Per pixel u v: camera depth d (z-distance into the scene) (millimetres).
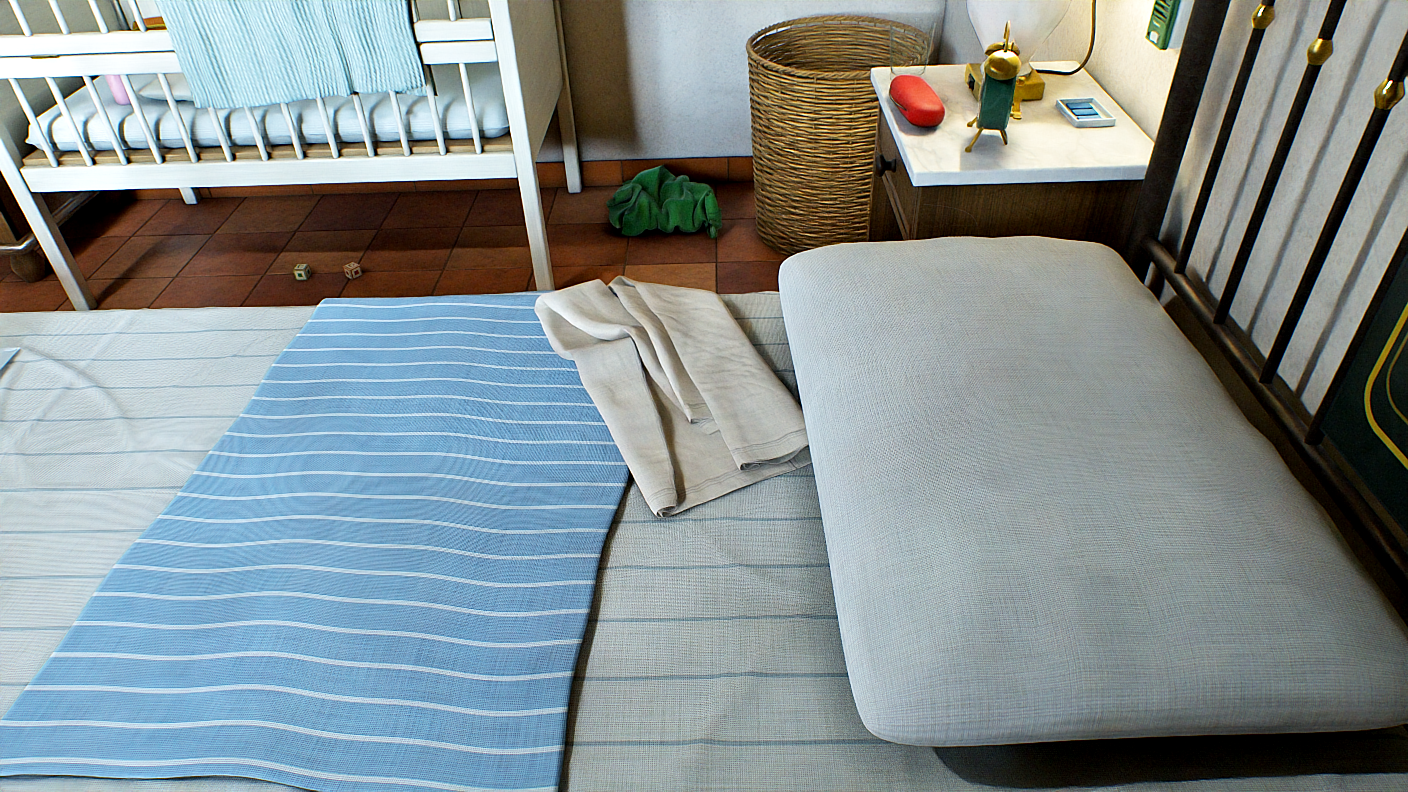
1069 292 996
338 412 1090
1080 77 1545
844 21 2587
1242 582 685
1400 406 793
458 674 794
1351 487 866
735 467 990
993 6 1376
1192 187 1236
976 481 769
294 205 2877
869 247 1118
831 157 2270
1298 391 1017
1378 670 659
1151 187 1222
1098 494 750
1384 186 879
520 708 765
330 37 1951
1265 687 655
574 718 762
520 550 905
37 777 740
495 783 713
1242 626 666
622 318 1201
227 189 2922
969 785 705
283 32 1959
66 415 1116
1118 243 1360
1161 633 669
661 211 2625
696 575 880
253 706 777
